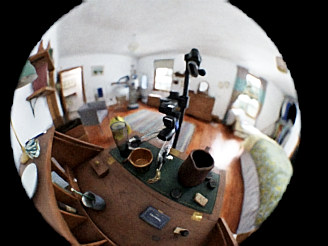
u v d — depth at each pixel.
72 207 0.080
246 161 0.873
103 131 1.898
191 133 2.019
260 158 0.490
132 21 0.650
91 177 0.290
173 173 0.373
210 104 2.361
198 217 0.163
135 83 2.863
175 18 0.554
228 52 1.100
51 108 0.747
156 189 0.298
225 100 2.305
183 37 1.240
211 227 0.098
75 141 0.295
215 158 1.290
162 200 0.253
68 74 1.845
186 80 0.545
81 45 0.874
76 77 2.289
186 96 0.605
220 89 2.262
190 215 0.180
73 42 0.543
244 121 1.814
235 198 0.511
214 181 0.285
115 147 0.505
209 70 2.183
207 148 0.300
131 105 3.183
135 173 0.363
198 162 0.330
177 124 0.448
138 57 3.410
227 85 2.013
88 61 1.740
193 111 2.836
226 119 2.538
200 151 0.294
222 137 1.894
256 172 0.465
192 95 2.610
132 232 0.116
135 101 3.255
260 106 1.287
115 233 0.094
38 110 0.188
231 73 1.711
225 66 1.728
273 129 0.951
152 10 0.373
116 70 2.937
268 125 1.170
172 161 0.440
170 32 1.102
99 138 1.649
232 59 1.348
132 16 0.492
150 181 0.332
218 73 2.033
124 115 2.799
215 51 1.428
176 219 0.173
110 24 0.575
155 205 0.232
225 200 0.562
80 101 2.991
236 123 1.843
